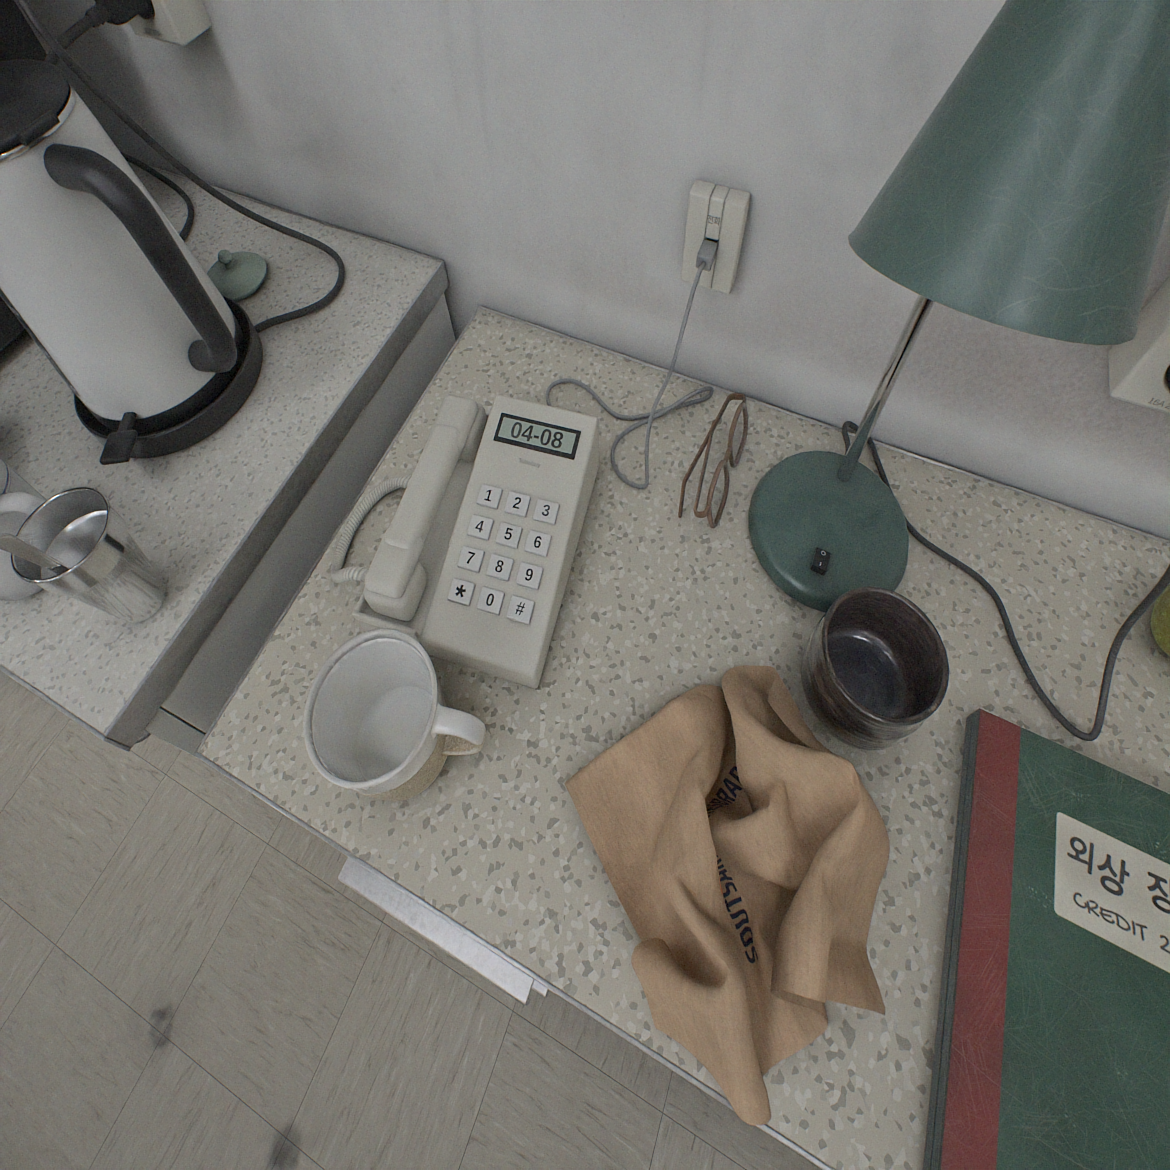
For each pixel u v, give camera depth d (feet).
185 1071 3.290
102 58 2.224
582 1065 3.227
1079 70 0.632
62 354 1.563
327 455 1.862
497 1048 3.277
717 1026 1.000
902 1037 1.191
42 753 4.143
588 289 1.972
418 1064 3.260
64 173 1.298
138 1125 3.192
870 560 1.609
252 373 1.890
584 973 1.264
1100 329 0.704
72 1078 3.298
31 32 1.831
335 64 1.796
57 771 4.081
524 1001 1.519
